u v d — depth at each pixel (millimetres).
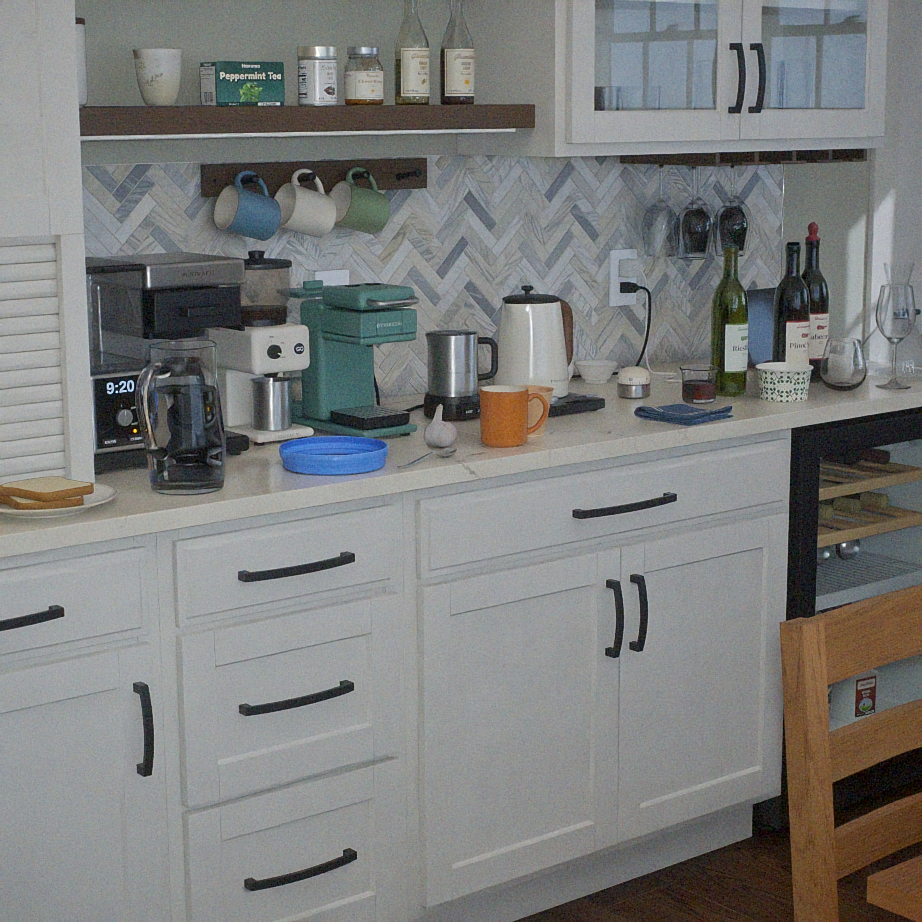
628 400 3740
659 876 3681
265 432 3272
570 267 4041
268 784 2966
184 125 3133
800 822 2037
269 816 2976
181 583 2818
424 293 3804
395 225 3734
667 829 3599
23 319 2844
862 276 4664
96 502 2752
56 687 2704
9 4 2742
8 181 2781
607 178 4071
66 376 2879
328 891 3084
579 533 3311
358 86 3445
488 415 3225
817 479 3695
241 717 2926
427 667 3136
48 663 2697
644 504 3354
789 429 3653
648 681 3489
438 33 3742
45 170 2810
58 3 2780
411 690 3149
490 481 3192
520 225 3937
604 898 3581
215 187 3444
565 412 3556
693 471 3470
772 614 3668
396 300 3247
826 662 2041
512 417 3217
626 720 3454
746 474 3562
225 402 3321
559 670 3341
